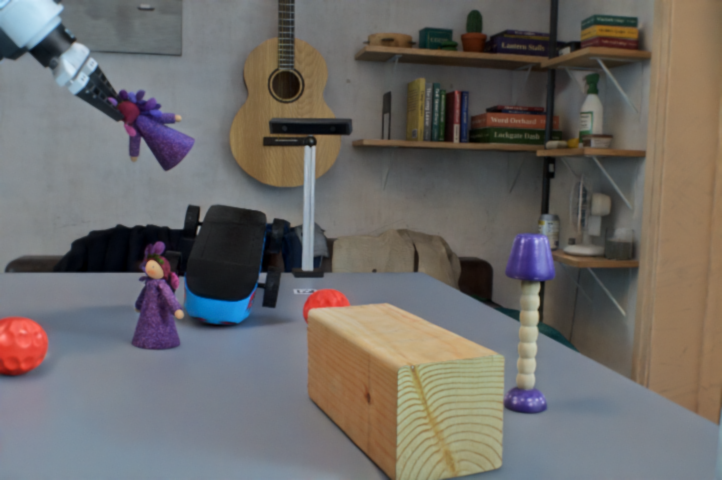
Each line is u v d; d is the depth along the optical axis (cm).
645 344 197.5
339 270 214.0
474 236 259.7
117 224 217.3
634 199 204.9
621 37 196.0
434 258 223.9
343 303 93.9
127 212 234.8
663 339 196.7
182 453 53.9
